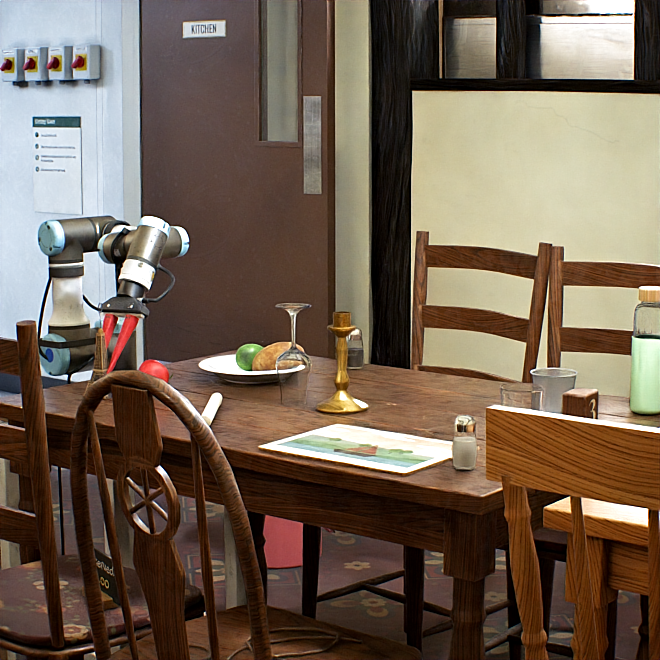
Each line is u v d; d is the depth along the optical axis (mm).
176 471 2644
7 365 2305
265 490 2520
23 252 6530
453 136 5109
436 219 5193
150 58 5621
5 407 2845
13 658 3444
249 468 2477
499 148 5004
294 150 5266
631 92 4673
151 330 5783
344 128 5386
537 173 4927
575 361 4924
